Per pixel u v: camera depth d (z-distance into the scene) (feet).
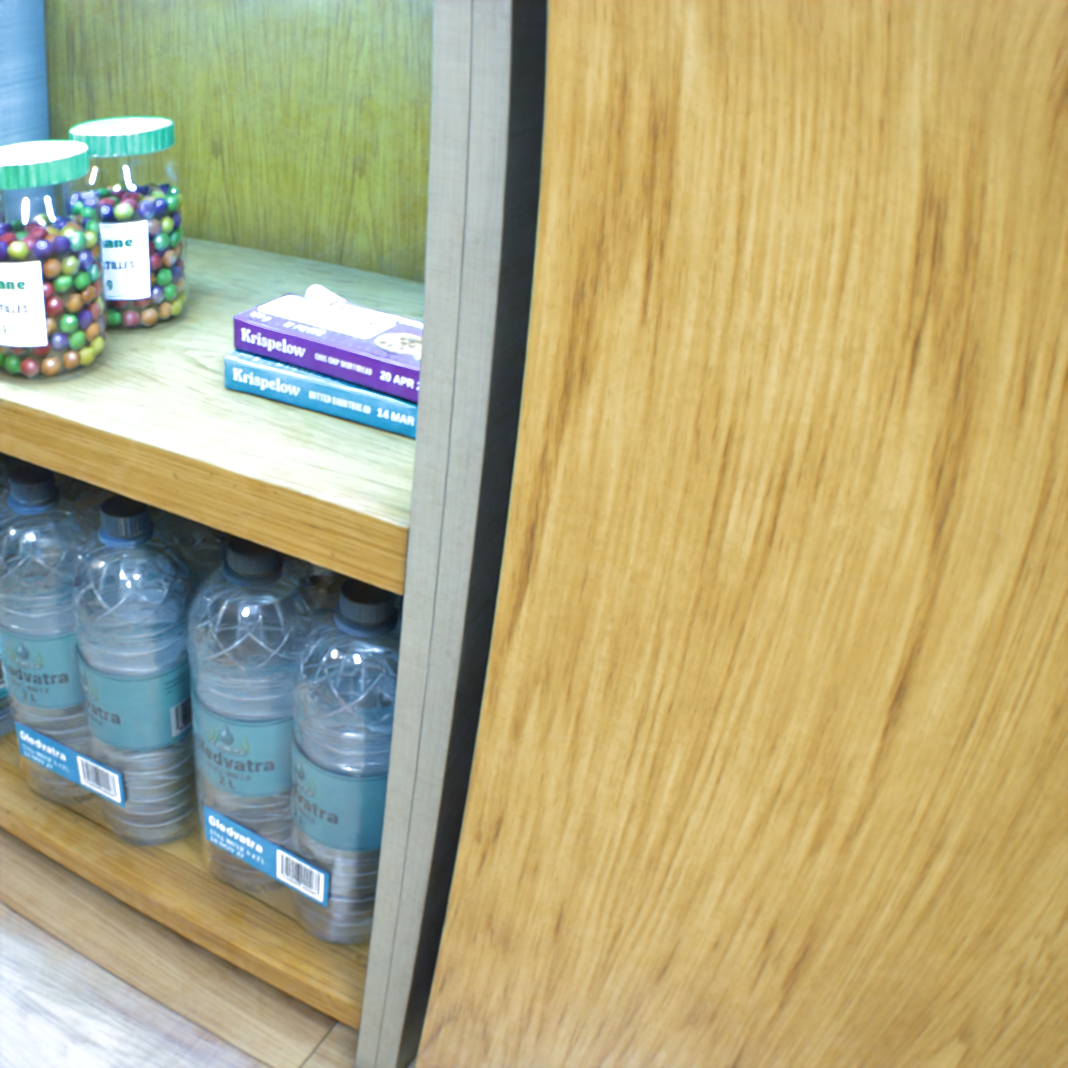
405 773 2.060
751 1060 1.775
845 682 1.353
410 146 2.806
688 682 1.520
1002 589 1.132
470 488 1.672
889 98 0.948
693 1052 1.860
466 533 1.717
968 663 1.209
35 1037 2.842
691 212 1.198
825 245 1.107
